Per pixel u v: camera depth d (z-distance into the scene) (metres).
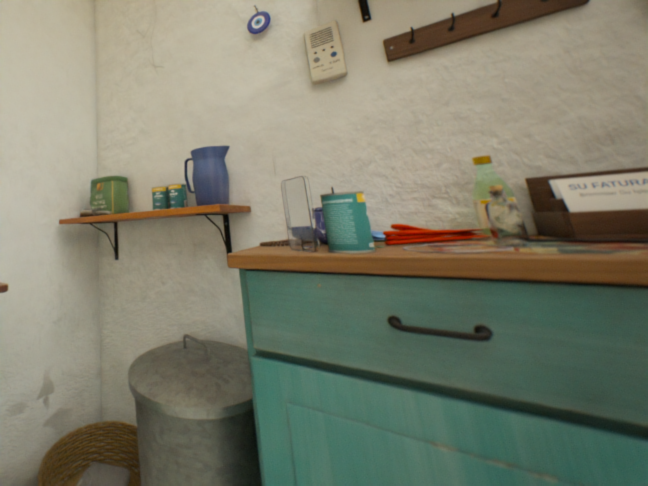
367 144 0.891
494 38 0.758
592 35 0.665
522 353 0.388
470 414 0.407
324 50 0.965
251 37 1.163
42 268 1.270
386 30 0.899
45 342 1.226
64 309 1.319
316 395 0.515
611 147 0.631
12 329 1.134
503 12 0.740
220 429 0.690
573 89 0.672
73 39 1.635
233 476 0.678
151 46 1.483
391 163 0.851
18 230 1.215
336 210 0.544
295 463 0.518
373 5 0.928
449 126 0.788
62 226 1.382
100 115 1.654
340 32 0.975
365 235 0.523
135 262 1.369
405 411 0.446
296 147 1.012
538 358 0.379
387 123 0.869
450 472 0.409
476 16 0.768
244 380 0.762
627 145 0.620
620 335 0.346
